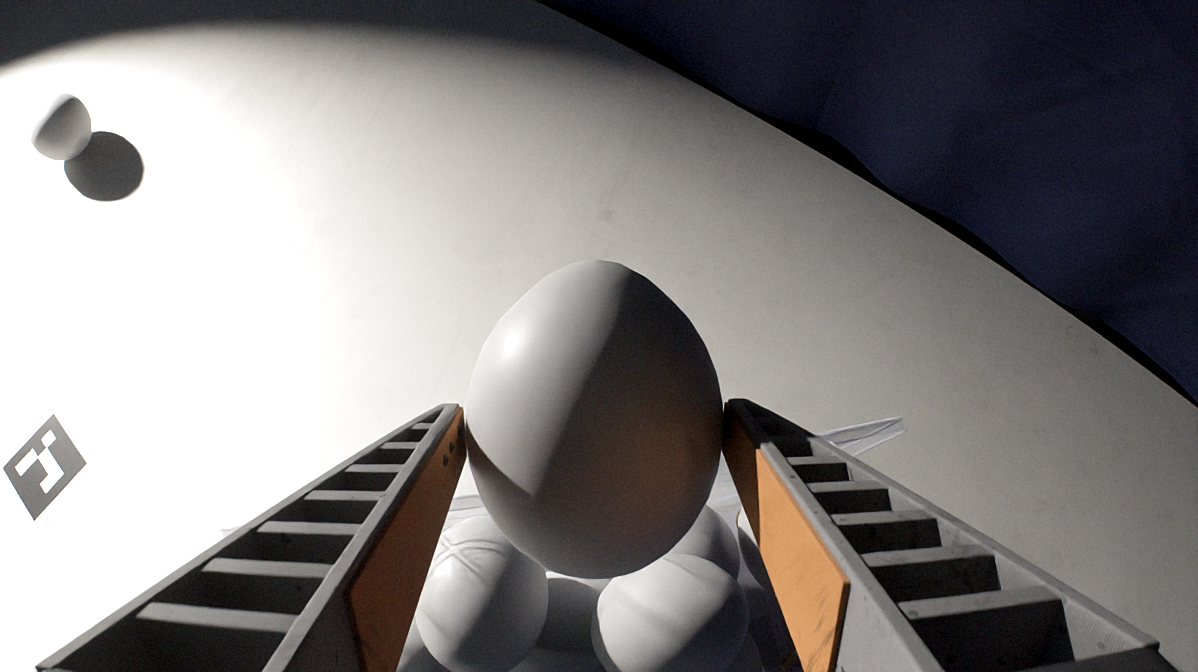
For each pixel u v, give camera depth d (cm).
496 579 27.5
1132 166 38.0
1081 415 45.2
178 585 7.6
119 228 50.2
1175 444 44.3
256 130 55.3
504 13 63.2
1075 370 47.0
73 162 53.7
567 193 52.7
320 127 55.5
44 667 5.6
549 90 58.1
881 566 8.2
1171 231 39.0
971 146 46.3
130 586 37.4
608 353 13.3
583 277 14.5
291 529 9.3
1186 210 37.1
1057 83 38.6
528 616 27.7
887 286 49.8
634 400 13.2
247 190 52.2
